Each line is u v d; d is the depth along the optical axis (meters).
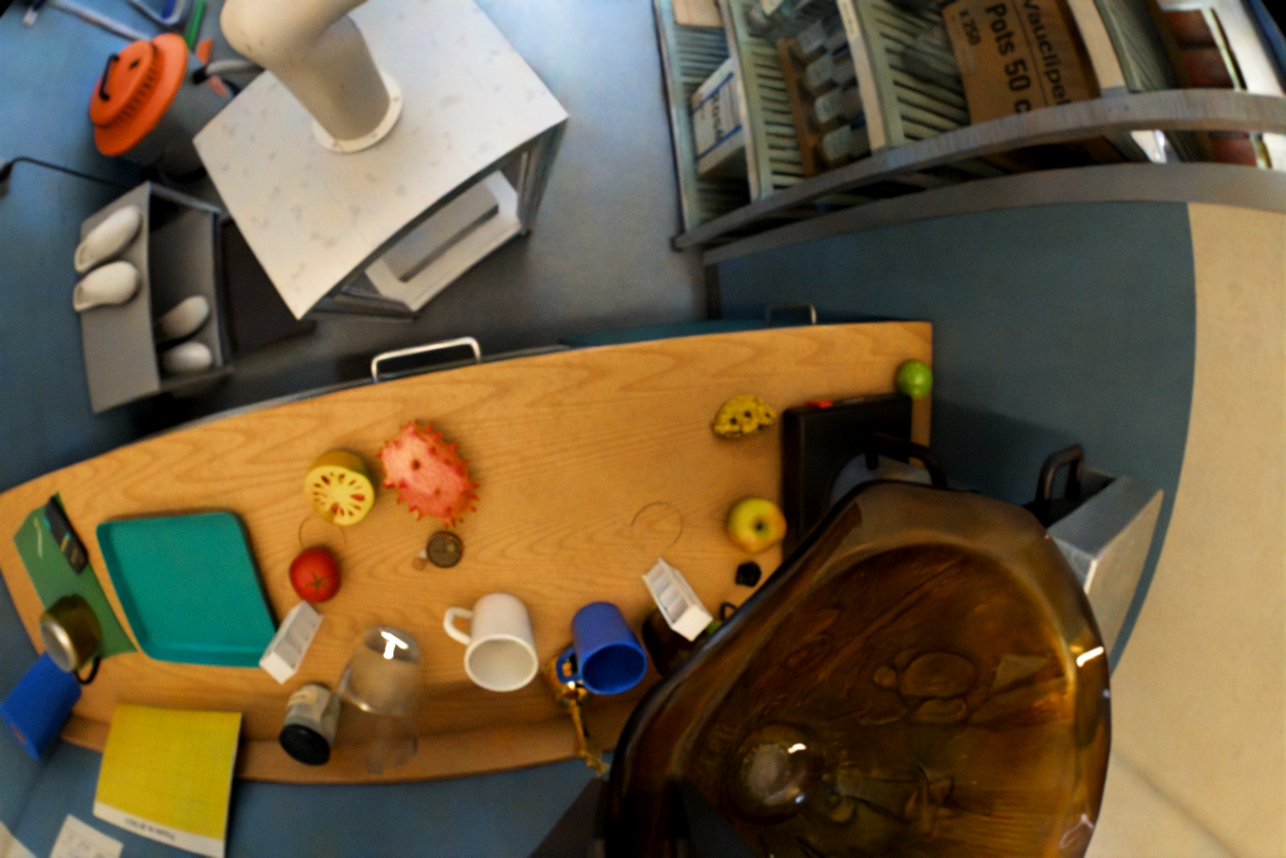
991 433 0.551
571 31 1.096
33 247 0.337
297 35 0.207
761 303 1.125
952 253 0.551
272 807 0.395
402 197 0.488
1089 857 0.199
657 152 1.273
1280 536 0.121
